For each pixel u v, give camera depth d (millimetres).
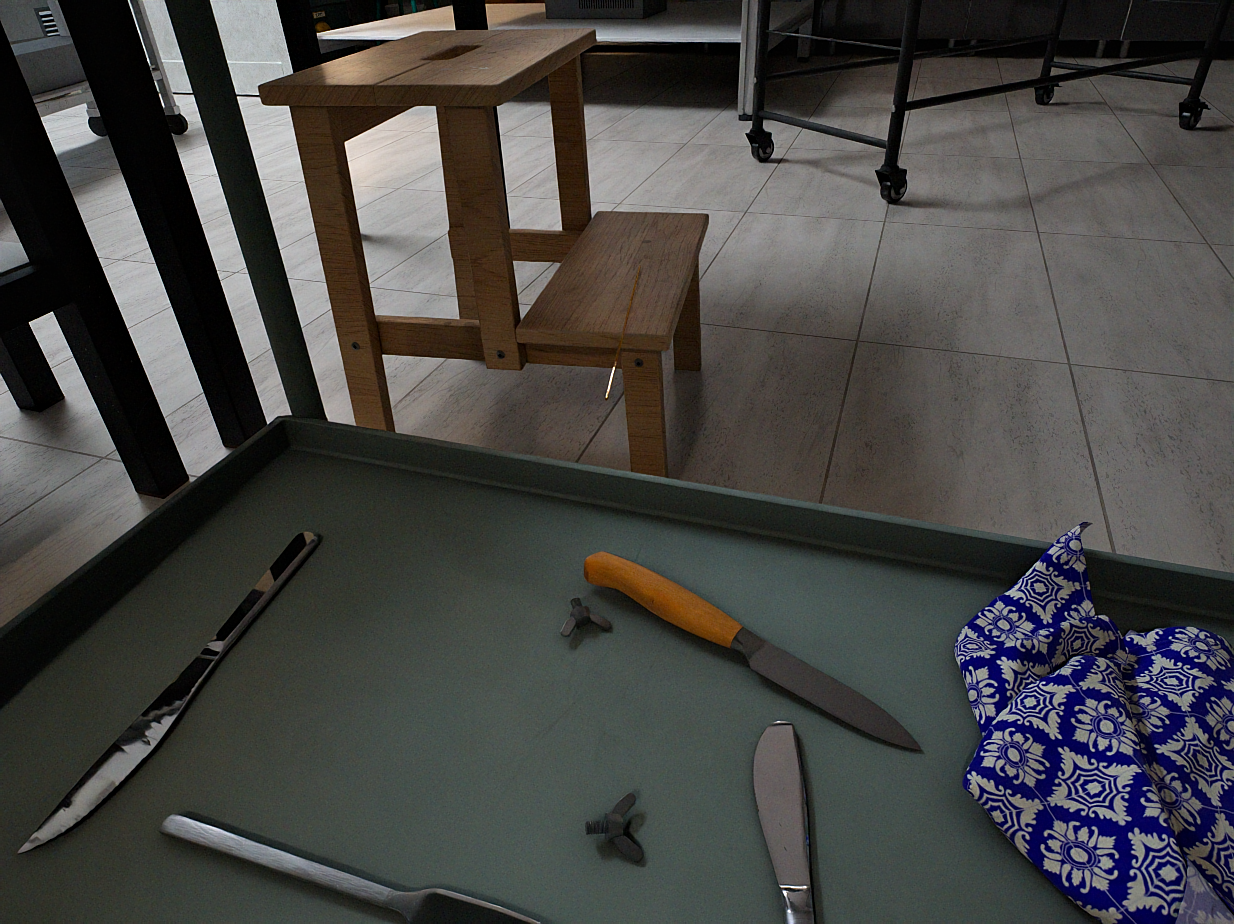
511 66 780
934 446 1036
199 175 2307
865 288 1468
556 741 402
